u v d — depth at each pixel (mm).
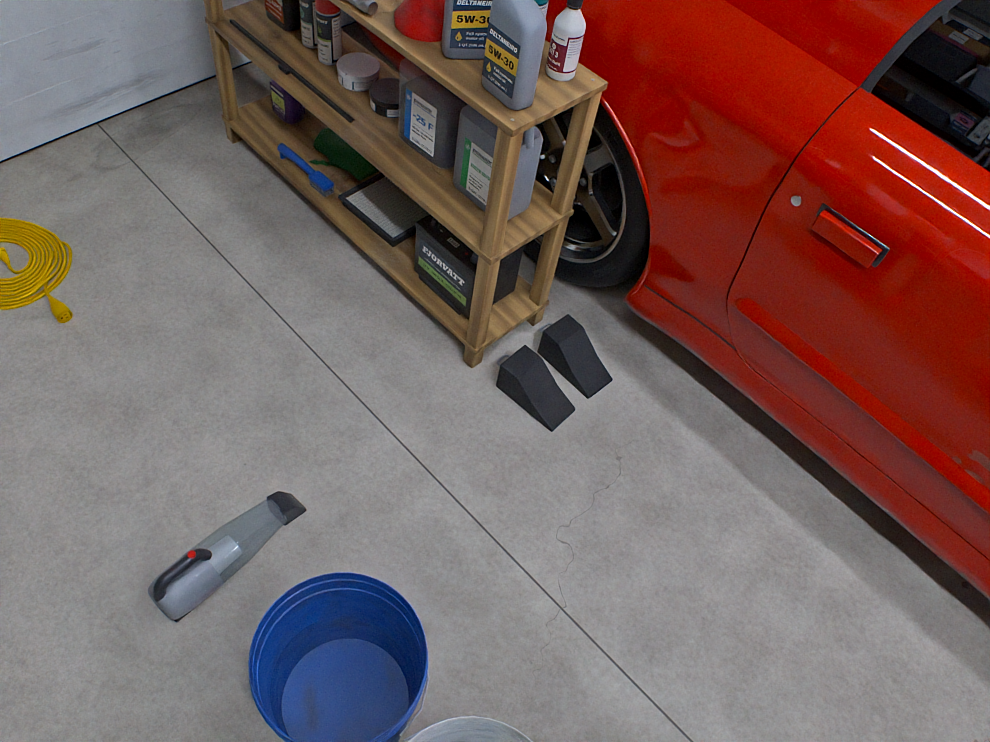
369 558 1816
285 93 2416
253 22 2240
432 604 1772
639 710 1690
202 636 1670
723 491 2030
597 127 1915
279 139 2469
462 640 1733
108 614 1671
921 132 1454
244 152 2548
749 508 2010
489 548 1865
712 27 1597
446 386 2116
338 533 1842
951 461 1605
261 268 2275
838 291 1606
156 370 2037
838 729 1712
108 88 2487
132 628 1661
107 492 1829
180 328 2121
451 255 2021
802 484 2070
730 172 1657
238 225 2361
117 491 1834
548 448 2042
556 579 1840
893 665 1811
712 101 1608
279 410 2012
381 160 1959
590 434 2082
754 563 1922
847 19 1482
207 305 2176
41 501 1796
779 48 1557
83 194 2362
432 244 2065
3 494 1794
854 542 1988
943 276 1436
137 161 2469
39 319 2084
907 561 1973
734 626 1823
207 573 1654
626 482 2012
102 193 2373
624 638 1778
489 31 1481
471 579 1816
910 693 1776
